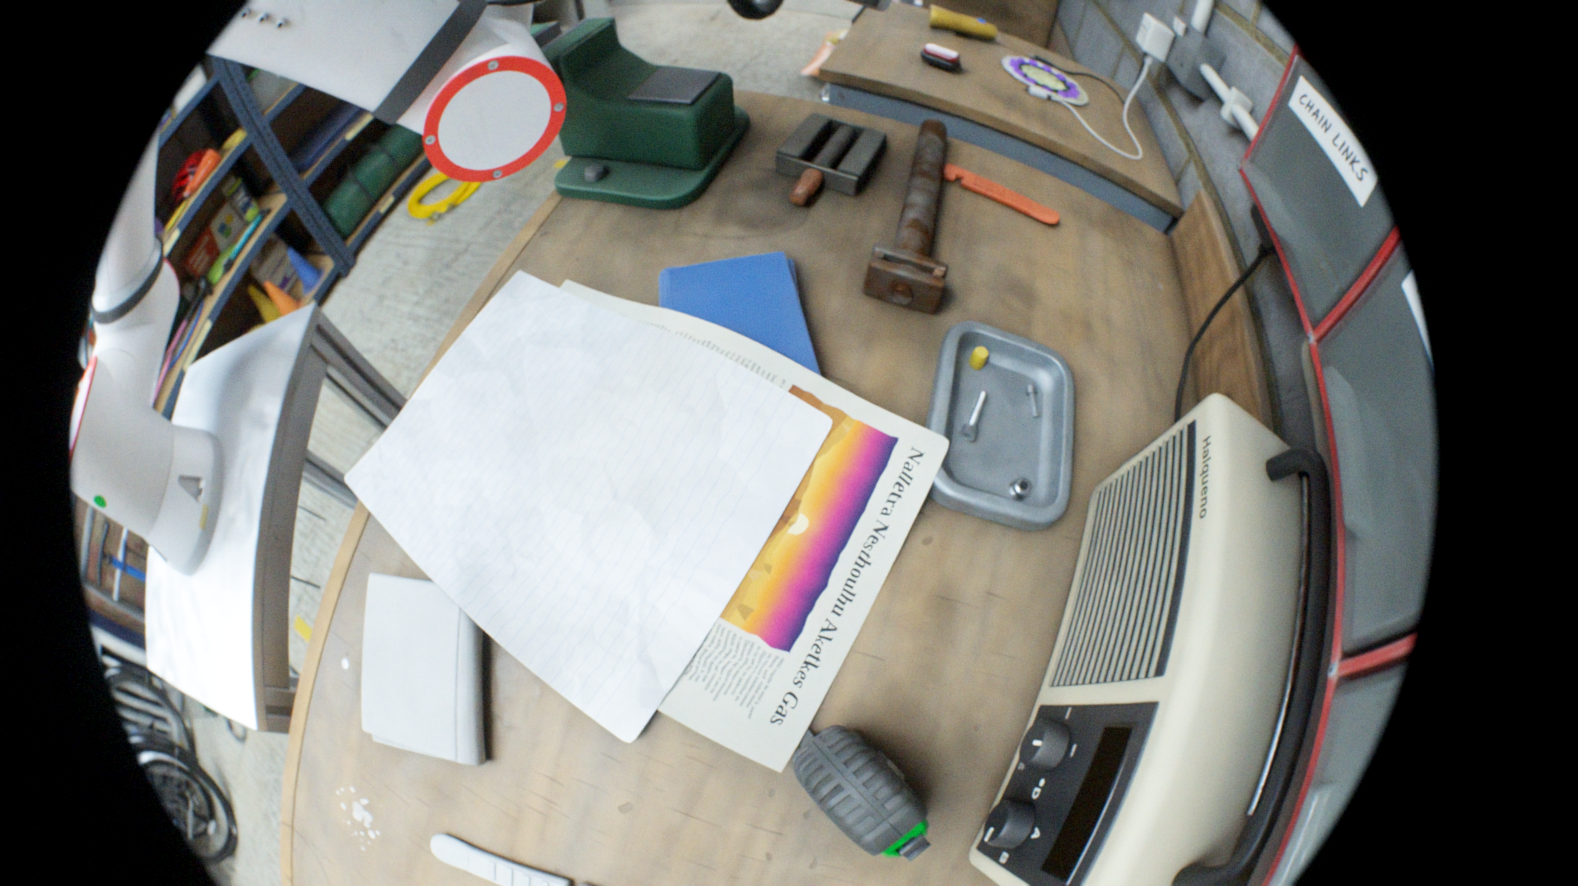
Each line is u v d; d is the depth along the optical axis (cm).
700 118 36.5
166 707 76.5
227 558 27.7
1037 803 19.4
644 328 35.0
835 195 41.8
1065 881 13.2
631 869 23.9
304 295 149.6
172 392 88.6
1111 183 43.7
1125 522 23.9
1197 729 12.8
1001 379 34.5
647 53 214.4
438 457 33.4
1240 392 27.5
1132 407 34.1
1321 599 10.0
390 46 14.3
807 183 39.7
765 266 36.0
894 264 34.4
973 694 27.5
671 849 24.5
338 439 135.8
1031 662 28.0
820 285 38.0
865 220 40.6
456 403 35.0
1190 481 18.6
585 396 34.5
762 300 34.9
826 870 23.9
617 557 30.5
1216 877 7.9
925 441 30.8
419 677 26.0
